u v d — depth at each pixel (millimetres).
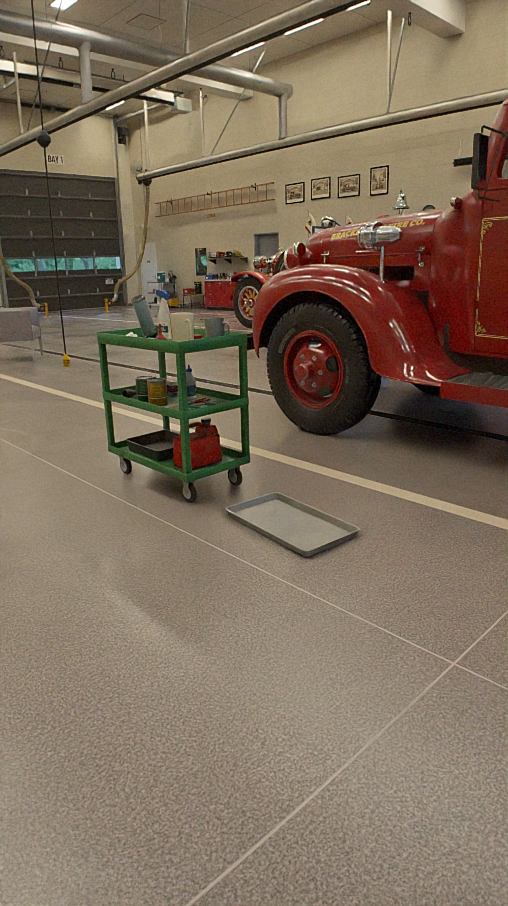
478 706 1541
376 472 3356
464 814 1224
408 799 1269
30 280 18010
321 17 6363
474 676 1658
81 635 1901
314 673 1698
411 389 5583
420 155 12045
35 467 3587
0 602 2101
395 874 1100
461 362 3586
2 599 2120
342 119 13204
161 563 2370
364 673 1690
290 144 13386
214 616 1996
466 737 1437
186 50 8030
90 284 19453
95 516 2842
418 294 3828
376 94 12433
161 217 18950
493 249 3157
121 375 6728
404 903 1043
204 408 2854
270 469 3451
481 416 4535
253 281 11265
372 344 3566
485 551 2393
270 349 4269
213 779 1339
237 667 1733
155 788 1316
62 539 2601
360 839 1178
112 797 1293
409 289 3855
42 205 17766
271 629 1915
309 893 1070
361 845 1165
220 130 16119
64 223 18380
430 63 11400
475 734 1445
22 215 17407
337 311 3771
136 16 11356
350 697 1595
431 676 1666
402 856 1137
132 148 19271
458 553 2385
